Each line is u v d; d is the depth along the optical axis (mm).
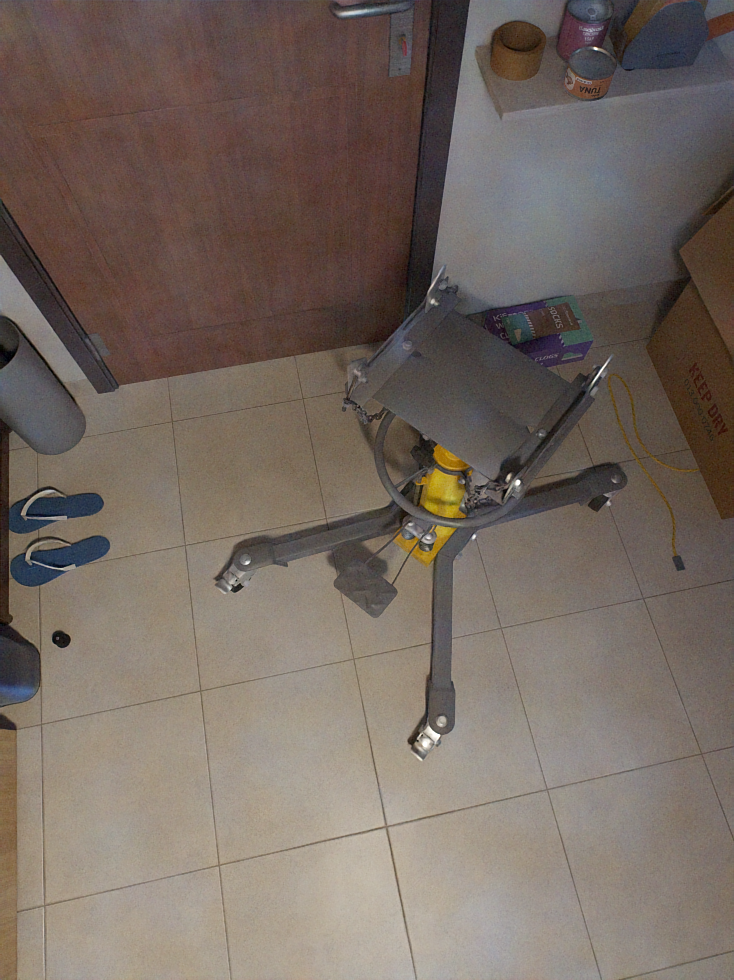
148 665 1719
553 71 1247
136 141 1315
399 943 1485
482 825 1578
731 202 1538
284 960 1472
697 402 1890
